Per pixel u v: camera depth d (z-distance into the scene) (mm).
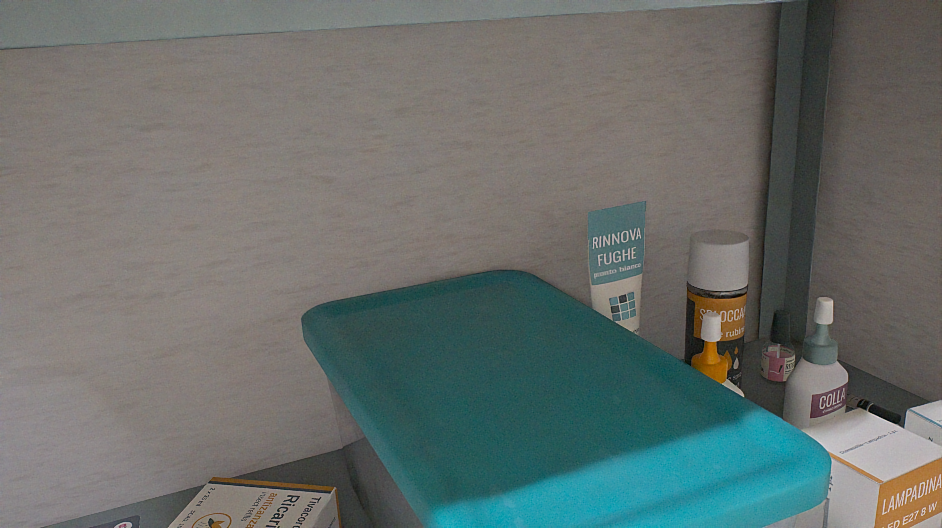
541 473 398
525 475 397
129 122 592
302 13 204
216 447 689
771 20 807
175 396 662
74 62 567
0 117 558
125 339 633
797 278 864
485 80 698
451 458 415
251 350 678
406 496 403
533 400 470
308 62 633
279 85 628
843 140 805
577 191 768
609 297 672
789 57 799
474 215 730
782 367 774
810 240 838
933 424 507
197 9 194
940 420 509
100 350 628
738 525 362
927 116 717
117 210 605
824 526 477
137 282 625
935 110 709
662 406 456
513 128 722
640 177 794
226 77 611
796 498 374
